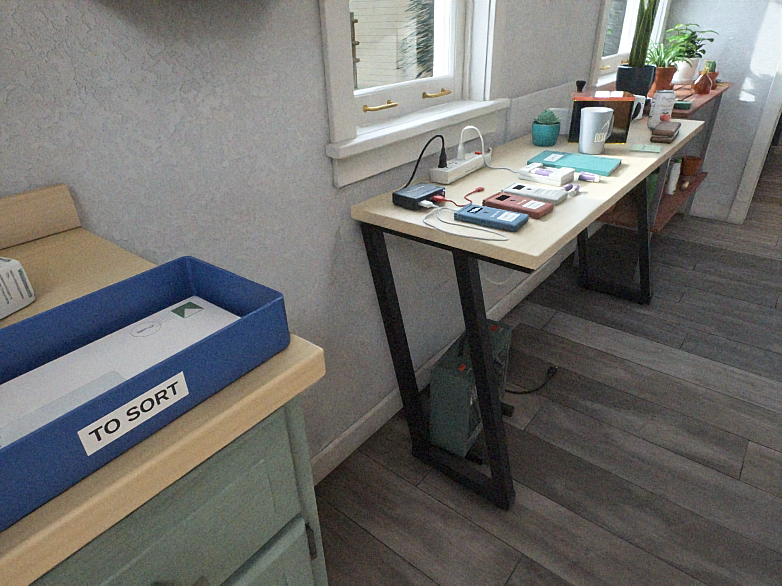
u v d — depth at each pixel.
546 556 1.152
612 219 2.217
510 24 1.455
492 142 1.576
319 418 1.286
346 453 1.419
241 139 0.870
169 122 0.764
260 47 0.847
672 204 2.364
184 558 0.397
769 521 1.215
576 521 1.229
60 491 0.296
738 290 2.195
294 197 1.003
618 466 1.372
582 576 1.110
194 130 0.799
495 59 1.414
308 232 1.062
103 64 0.672
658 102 1.631
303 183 1.011
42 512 0.288
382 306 1.236
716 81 2.572
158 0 0.702
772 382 1.658
